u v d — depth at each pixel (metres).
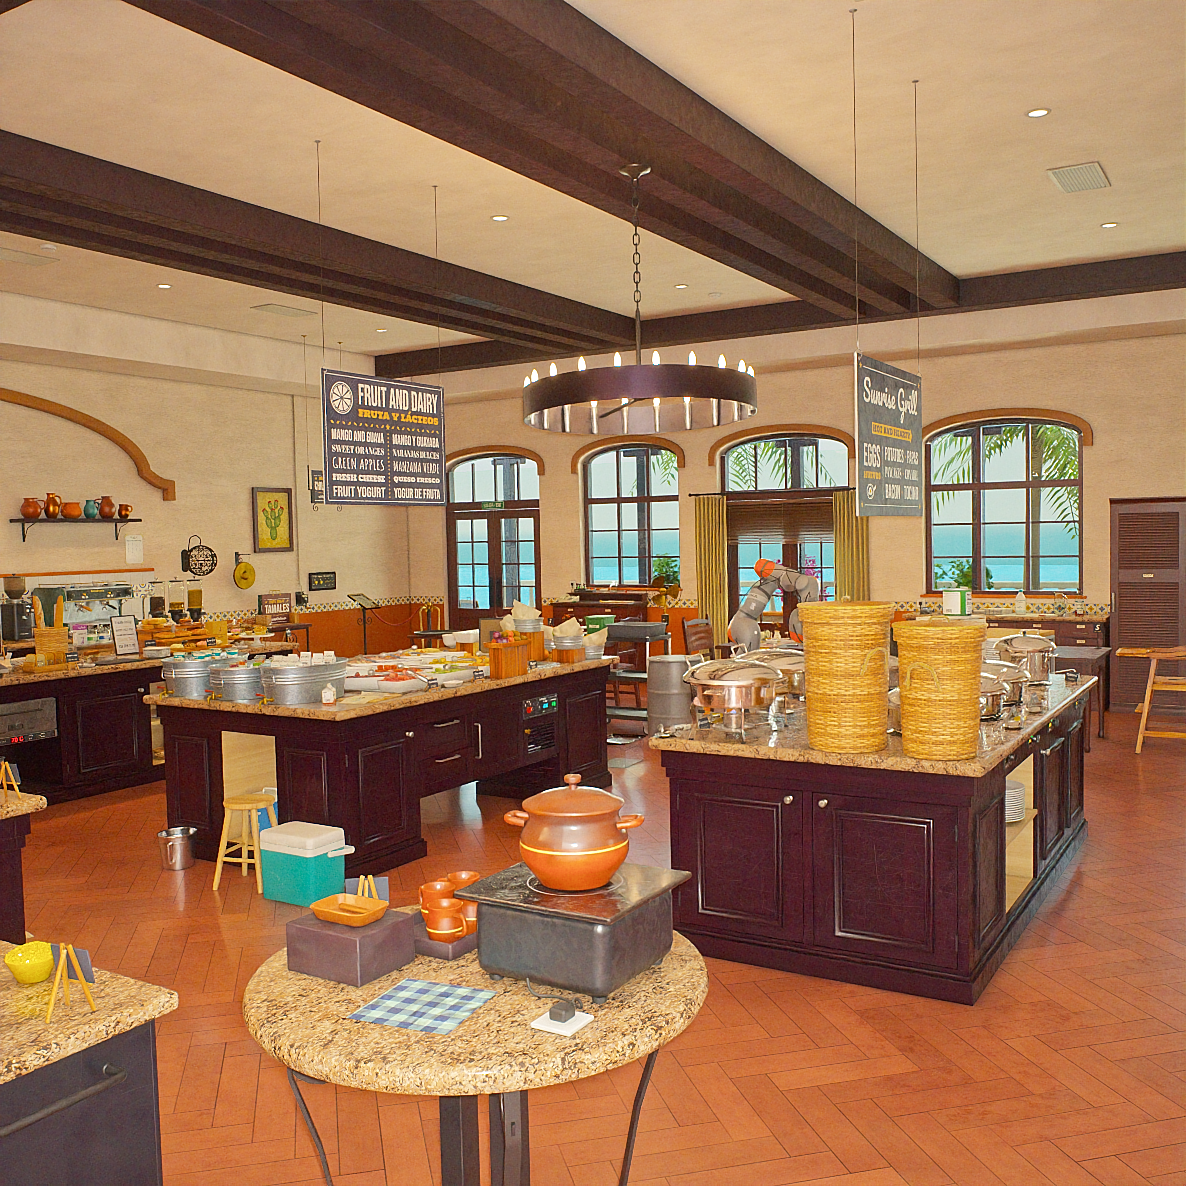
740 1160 3.267
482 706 6.956
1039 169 7.274
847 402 12.654
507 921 2.242
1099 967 4.633
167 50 5.240
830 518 12.861
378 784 6.192
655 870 2.391
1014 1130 3.391
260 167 6.927
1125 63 5.609
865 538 12.517
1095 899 5.481
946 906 4.341
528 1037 2.028
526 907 2.189
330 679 6.261
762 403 13.173
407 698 6.285
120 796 8.204
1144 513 10.721
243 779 6.567
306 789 6.082
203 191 7.326
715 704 4.758
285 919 5.454
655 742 4.880
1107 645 11.207
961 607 6.395
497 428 15.118
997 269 10.092
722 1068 3.838
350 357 13.793
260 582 13.735
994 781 4.593
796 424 12.923
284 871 5.694
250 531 13.598
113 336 11.028
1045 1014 4.198
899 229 8.685
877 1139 3.362
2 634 10.800
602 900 2.201
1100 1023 4.108
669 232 7.735
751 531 13.364
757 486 13.419
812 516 12.970
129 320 11.178
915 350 11.688
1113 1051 3.885
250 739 6.610
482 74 5.112
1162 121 6.430
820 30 5.189
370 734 6.120
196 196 7.280
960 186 7.613
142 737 8.613
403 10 4.658
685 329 11.938
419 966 2.378
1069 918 5.224
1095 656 9.051
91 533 11.798
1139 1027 4.066
